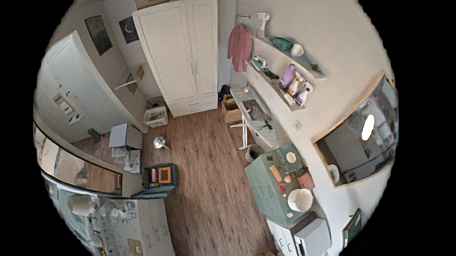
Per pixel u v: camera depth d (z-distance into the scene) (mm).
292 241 551
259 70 1101
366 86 268
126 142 1418
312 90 646
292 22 627
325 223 469
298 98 781
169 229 1088
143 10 721
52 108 829
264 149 1691
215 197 1417
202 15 969
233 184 1530
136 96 1870
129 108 1571
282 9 643
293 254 473
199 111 2399
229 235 1064
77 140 1823
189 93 1883
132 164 1612
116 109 1701
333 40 384
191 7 861
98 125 1794
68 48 528
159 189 1306
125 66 1516
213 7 910
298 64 588
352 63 320
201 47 1299
